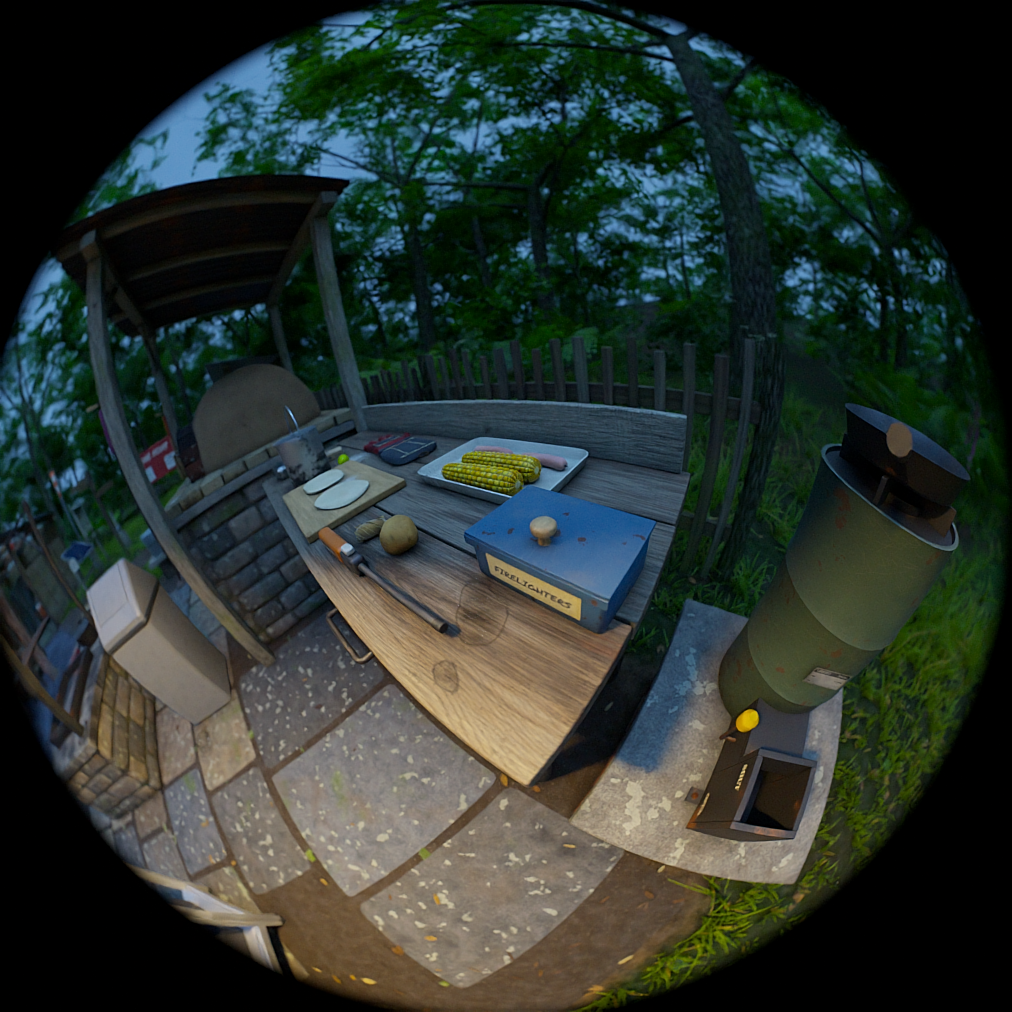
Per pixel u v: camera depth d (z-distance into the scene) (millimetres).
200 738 599
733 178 998
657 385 884
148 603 589
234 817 341
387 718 856
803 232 1732
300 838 378
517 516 335
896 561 93
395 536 381
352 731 802
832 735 183
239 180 295
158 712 608
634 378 923
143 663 477
